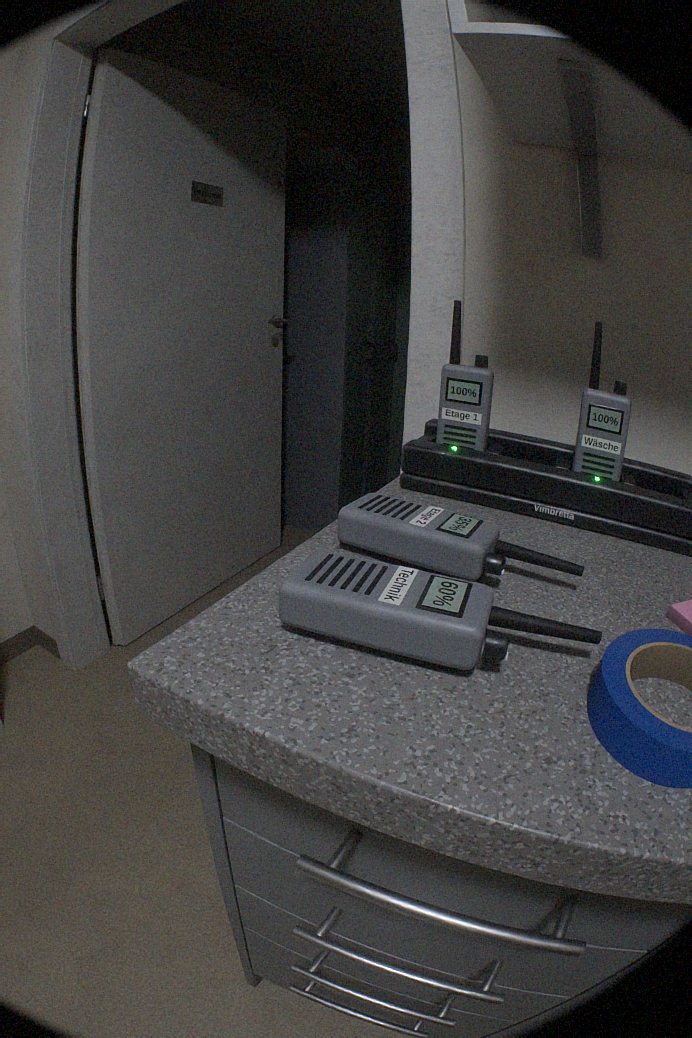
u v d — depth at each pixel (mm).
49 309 1176
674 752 164
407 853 267
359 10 1216
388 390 2751
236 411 1952
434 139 517
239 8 1213
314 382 2351
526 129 415
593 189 436
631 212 432
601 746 204
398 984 363
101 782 1148
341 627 280
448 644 255
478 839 181
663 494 415
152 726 1365
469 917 211
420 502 511
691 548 391
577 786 183
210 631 305
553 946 177
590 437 455
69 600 1487
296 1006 611
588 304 518
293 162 2218
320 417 2399
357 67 1834
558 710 233
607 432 443
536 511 475
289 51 1673
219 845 396
